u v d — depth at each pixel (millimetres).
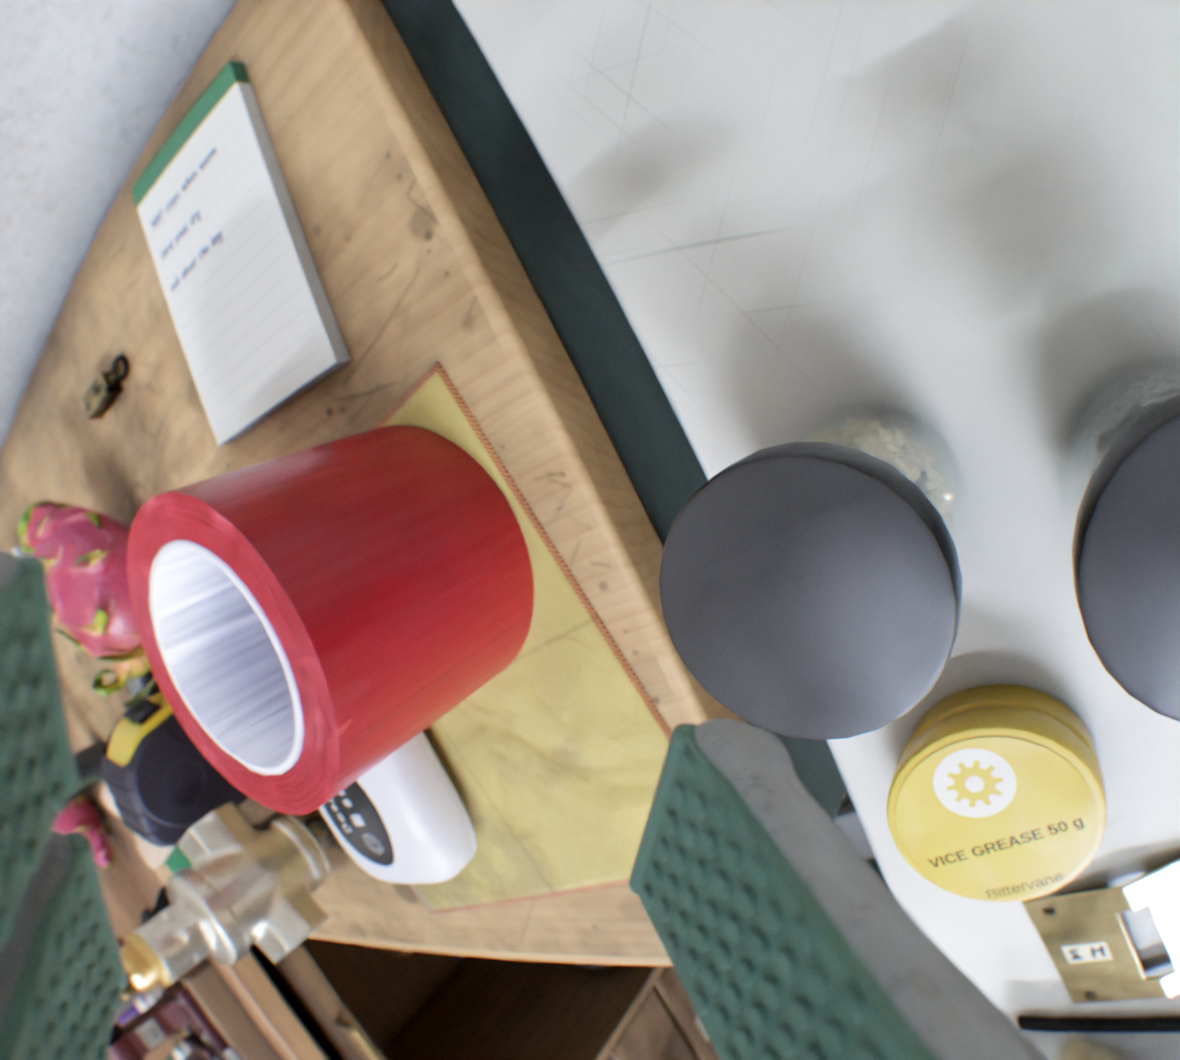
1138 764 200
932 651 140
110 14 243
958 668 225
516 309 256
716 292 229
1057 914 225
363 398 295
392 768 310
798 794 76
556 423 253
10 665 52
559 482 259
